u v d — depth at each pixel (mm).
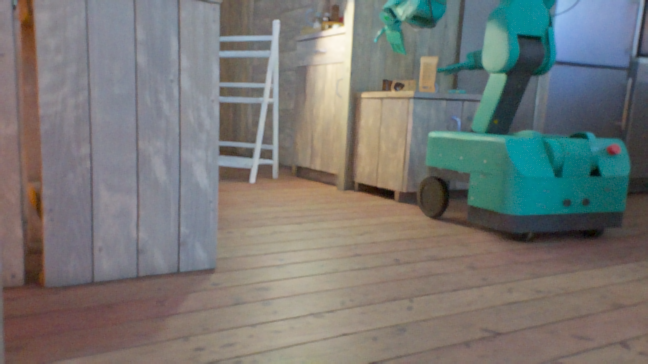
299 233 1921
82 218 1291
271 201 2562
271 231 1936
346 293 1311
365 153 2862
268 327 1093
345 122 2924
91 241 1310
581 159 1934
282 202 2545
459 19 3179
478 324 1156
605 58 2870
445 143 2168
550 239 1991
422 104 2566
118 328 1069
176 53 1335
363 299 1275
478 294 1348
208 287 1320
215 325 1096
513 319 1194
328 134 3150
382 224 2133
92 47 1245
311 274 1449
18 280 1284
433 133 2253
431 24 2290
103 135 1284
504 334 1110
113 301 1211
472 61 2753
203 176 1416
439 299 1298
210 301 1227
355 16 2839
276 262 1550
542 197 1882
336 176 3179
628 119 3076
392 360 972
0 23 1190
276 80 3287
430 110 2596
